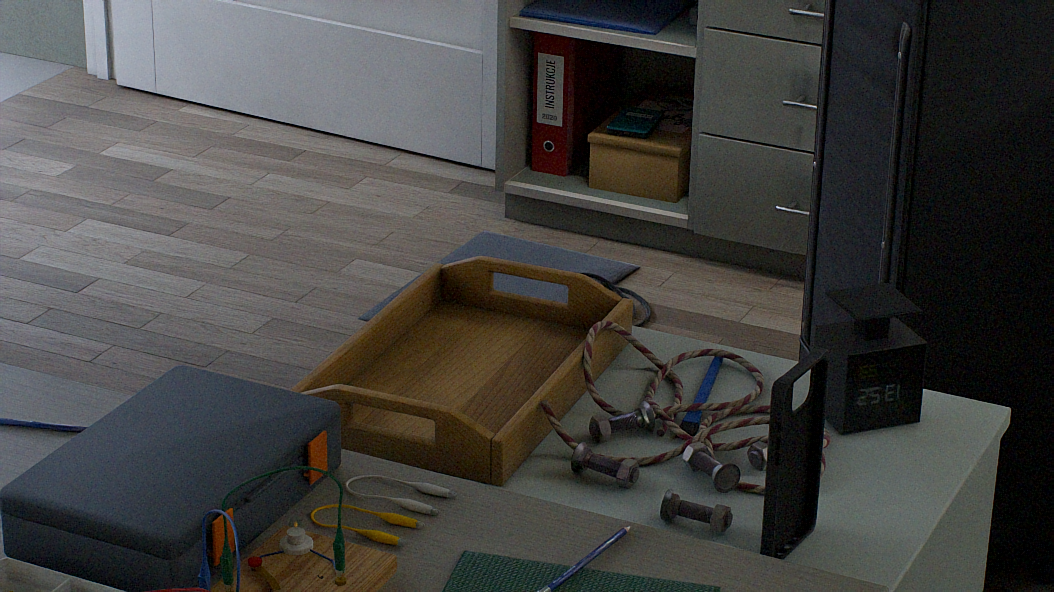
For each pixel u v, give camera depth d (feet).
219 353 12.594
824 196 10.589
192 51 15.928
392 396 6.668
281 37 15.504
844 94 10.204
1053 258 9.807
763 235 13.486
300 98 15.607
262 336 12.798
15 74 16.606
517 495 6.243
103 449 6.032
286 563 5.806
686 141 13.946
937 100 9.437
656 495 6.591
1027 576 10.655
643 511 6.508
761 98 13.172
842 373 6.872
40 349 12.599
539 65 14.103
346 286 13.413
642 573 5.894
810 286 10.860
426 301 7.573
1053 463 10.248
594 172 14.107
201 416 6.207
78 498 5.799
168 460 5.985
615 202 13.959
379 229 14.177
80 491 5.831
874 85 9.831
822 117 10.520
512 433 6.616
